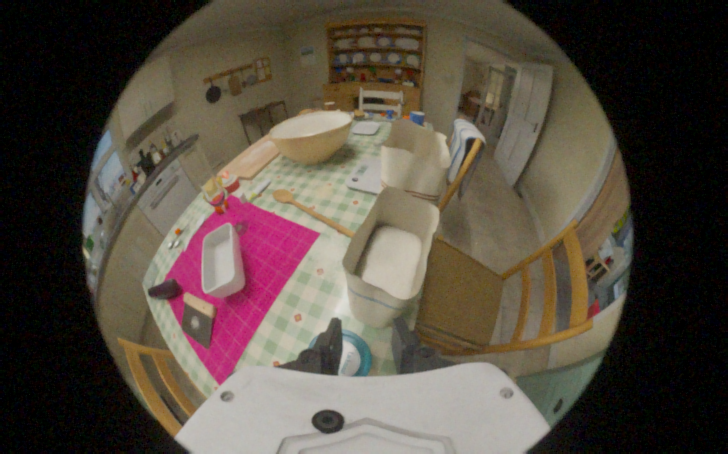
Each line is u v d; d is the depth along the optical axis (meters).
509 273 0.541
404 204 0.175
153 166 0.647
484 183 1.760
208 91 1.023
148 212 0.679
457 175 0.589
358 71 1.957
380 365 0.222
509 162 1.754
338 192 0.464
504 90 1.623
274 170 0.559
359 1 0.663
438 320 0.524
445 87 1.752
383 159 0.161
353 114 0.931
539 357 0.538
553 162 0.929
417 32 1.097
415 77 1.786
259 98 1.934
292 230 0.384
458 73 1.462
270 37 1.220
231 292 0.249
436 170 0.147
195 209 0.468
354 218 0.406
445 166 0.165
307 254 0.350
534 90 0.714
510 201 1.576
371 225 0.180
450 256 0.677
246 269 0.324
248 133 2.097
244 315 0.263
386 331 0.257
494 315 0.497
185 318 0.228
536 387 0.273
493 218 1.404
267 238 0.373
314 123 0.596
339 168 0.539
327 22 1.196
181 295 0.267
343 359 0.159
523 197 1.632
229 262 0.305
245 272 0.319
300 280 0.315
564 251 0.900
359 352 0.164
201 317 0.237
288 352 0.233
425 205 0.169
